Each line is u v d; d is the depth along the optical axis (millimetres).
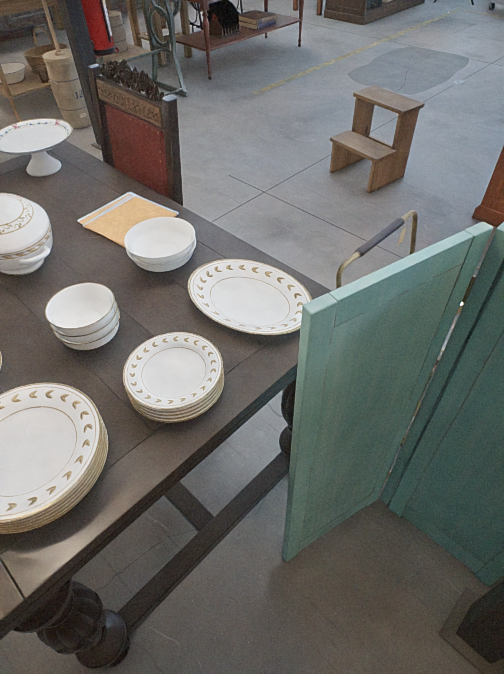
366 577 1333
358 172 2942
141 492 746
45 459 736
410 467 1250
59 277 1125
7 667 1207
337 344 692
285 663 1198
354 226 2535
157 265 1059
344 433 947
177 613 1282
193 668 1196
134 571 1359
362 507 1446
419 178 2872
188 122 3530
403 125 2587
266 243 2448
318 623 1258
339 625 1253
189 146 3249
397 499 1393
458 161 3009
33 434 768
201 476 1557
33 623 769
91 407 783
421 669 1183
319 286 1079
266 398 900
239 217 2623
